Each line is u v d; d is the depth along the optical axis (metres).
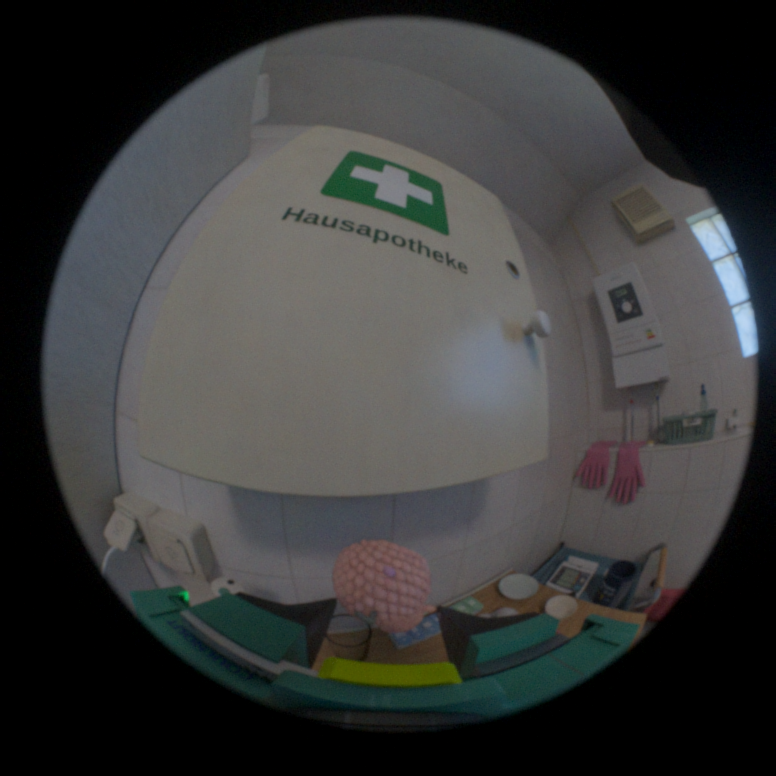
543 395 0.191
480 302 0.168
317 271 0.112
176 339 0.070
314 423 0.099
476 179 0.569
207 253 0.081
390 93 0.240
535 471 0.398
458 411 0.137
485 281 0.178
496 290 0.183
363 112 0.307
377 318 0.124
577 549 0.362
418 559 0.095
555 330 0.552
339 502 0.226
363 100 0.258
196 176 0.116
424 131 0.397
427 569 0.091
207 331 0.080
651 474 0.230
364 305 0.122
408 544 0.249
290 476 0.089
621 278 0.419
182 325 0.072
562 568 0.296
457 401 0.138
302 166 0.118
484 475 0.139
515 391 0.168
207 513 0.145
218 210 0.083
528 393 0.178
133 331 0.120
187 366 0.072
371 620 0.051
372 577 0.073
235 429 0.081
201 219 0.179
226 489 0.168
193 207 0.163
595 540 0.318
